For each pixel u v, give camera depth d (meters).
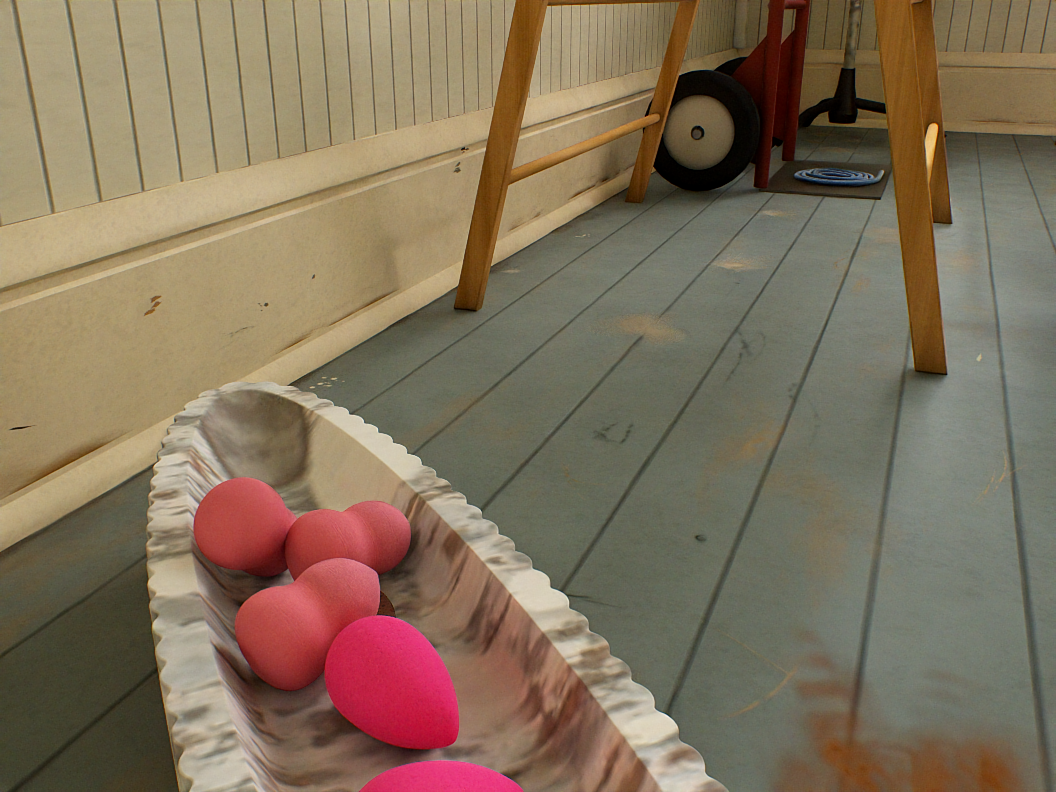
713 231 1.430
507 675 0.380
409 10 1.035
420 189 1.072
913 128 0.827
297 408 0.573
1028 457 0.732
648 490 0.684
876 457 0.733
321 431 0.552
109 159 0.688
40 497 0.641
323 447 0.546
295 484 0.536
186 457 0.507
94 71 0.664
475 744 0.353
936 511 0.656
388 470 0.496
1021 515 0.651
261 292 0.837
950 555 0.605
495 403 0.830
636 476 0.704
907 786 0.429
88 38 0.656
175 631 0.369
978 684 0.492
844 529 0.634
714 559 0.601
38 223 0.630
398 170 1.028
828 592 0.567
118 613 0.549
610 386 0.866
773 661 0.509
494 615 0.398
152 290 0.717
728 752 0.448
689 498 0.673
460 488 0.687
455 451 0.743
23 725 0.465
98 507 0.662
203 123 0.770
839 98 2.273
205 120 0.772
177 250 0.737
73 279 0.652
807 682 0.493
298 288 0.886
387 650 0.343
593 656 0.355
